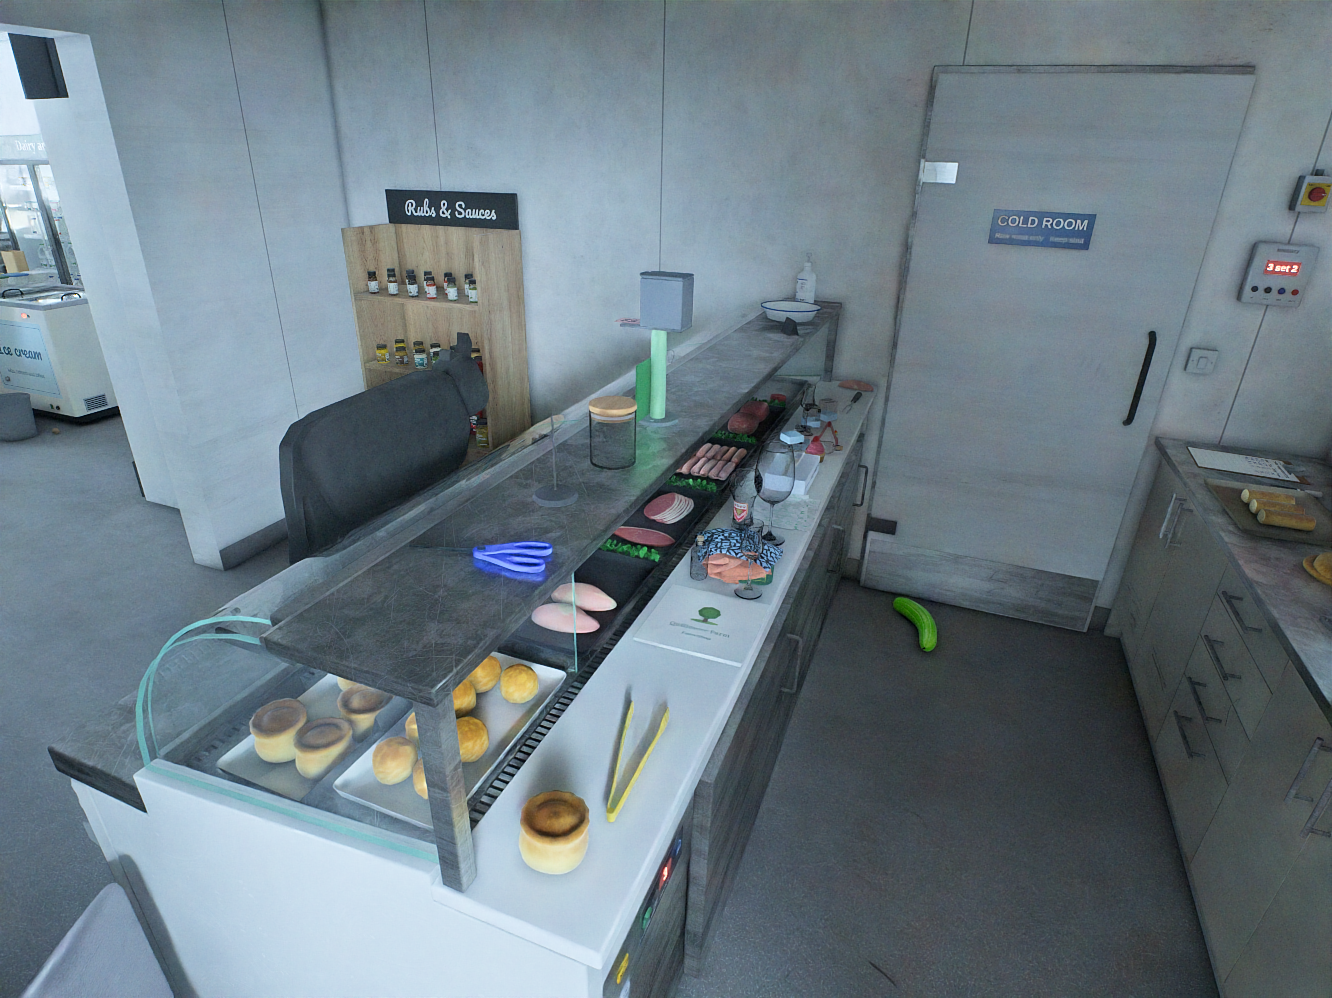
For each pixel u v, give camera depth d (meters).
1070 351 2.738
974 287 2.775
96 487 4.298
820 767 2.417
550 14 3.026
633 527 1.863
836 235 2.956
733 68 2.854
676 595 1.553
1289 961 1.394
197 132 2.962
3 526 3.821
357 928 1.050
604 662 1.352
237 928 1.218
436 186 3.533
